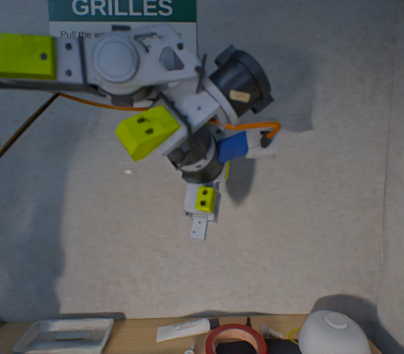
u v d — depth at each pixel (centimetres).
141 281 54.0
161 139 24.1
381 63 51.0
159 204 52.5
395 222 51.1
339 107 51.6
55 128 50.3
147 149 24.0
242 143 30.4
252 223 53.4
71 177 51.4
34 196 51.5
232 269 54.3
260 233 53.7
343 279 55.3
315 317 46.3
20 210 51.7
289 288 55.1
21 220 51.9
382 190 53.6
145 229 52.9
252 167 52.3
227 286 54.6
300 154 52.3
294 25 49.8
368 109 51.8
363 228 54.3
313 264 54.7
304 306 55.6
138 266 53.6
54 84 26.5
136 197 52.2
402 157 49.2
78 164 51.2
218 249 53.8
